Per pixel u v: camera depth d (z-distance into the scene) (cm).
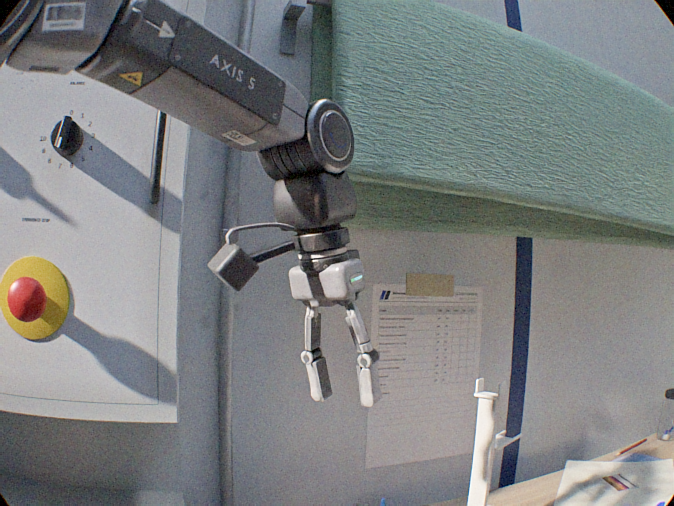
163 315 46.4
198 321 68.0
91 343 43.8
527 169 71.4
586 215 77.7
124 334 45.0
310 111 35.5
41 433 58.7
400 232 79.3
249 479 69.9
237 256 33.5
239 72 30.0
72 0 20.0
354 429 75.9
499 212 83.6
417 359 79.8
